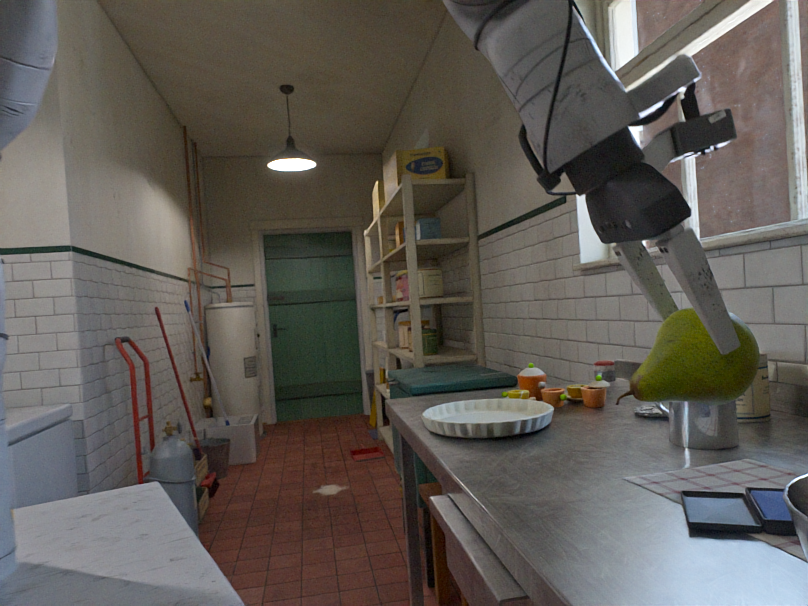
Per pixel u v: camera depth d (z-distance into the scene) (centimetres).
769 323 123.4
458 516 87.3
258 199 637.1
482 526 76.8
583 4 205.0
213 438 454.1
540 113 42.3
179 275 473.5
